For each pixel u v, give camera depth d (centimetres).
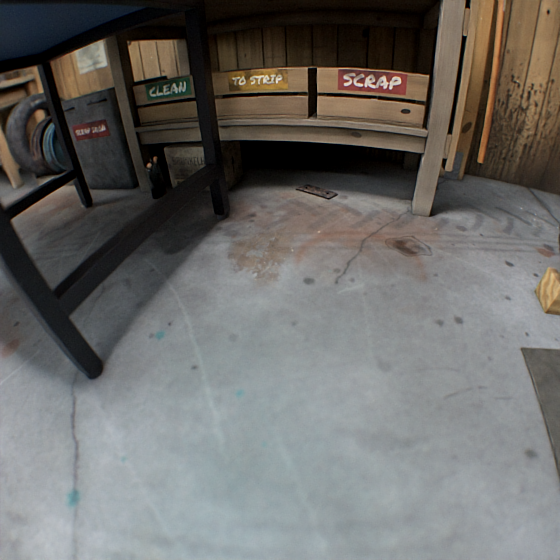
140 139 123.0
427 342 64.5
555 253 89.9
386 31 116.4
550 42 90.6
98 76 165.7
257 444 48.6
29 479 38.4
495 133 130.6
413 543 33.4
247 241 99.3
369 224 105.8
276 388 57.7
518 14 88.9
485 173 146.3
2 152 162.2
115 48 94.1
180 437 49.3
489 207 118.0
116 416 51.7
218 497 41.0
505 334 63.9
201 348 65.8
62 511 35.3
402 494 39.9
